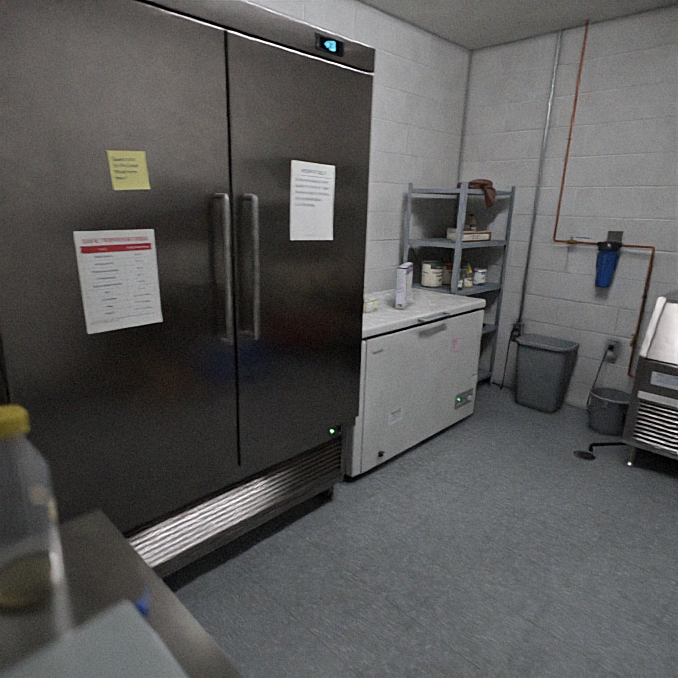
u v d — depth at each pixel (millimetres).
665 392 2651
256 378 1834
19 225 1206
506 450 3021
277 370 1901
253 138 1614
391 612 1808
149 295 1472
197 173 1501
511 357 4014
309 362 2017
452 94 3778
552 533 2271
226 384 1742
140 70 1328
